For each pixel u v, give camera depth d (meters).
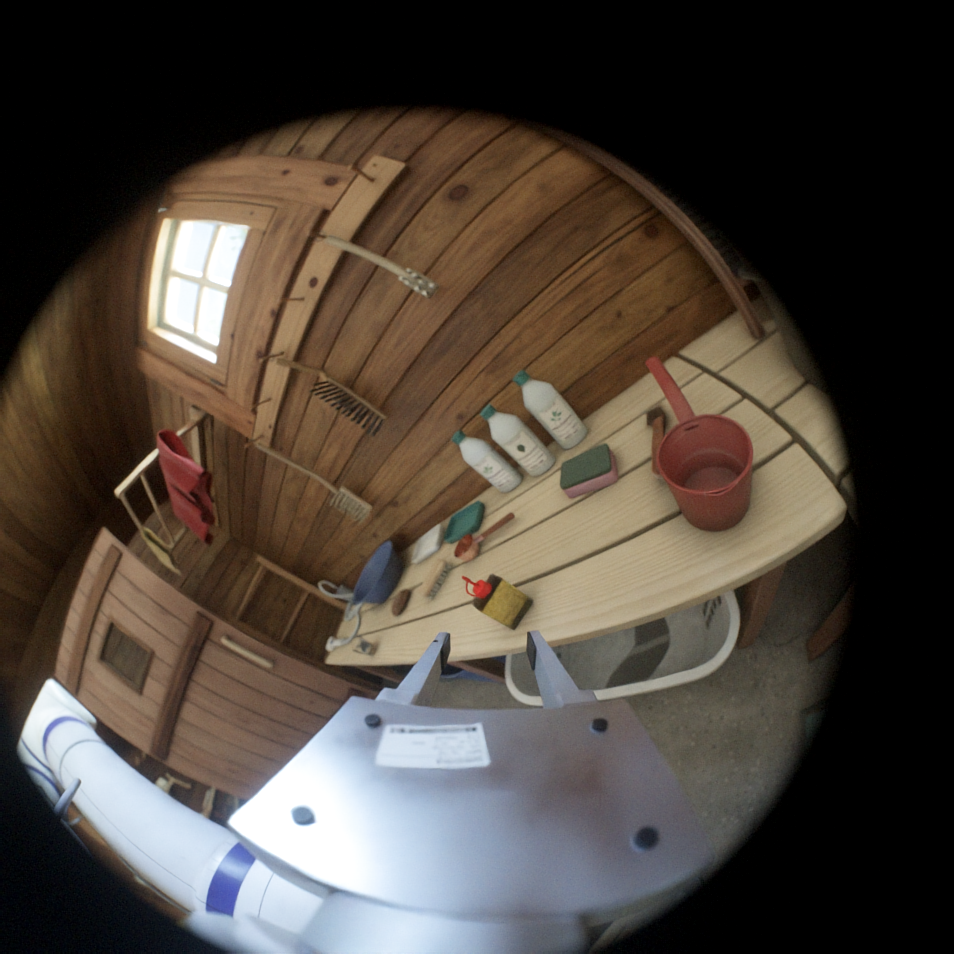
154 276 0.220
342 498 0.763
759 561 0.095
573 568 0.320
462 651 0.426
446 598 0.565
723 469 0.150
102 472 0.757
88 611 0.580
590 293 0.245
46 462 0.315
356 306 0.381
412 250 0.269
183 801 1.027
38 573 0.383
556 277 0.248
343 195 0.160
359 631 0.929
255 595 1.375
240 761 0.836
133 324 0.322
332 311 0.393
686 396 0.215
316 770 0.055
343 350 0.469
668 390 0.182
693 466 0.185
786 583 0.167
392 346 0.446
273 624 1.373
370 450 0.688
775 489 0.082
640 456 0.282
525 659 0.622
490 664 0.628
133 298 0.237
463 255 0.262
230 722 0.878
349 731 0.075
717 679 0.271
